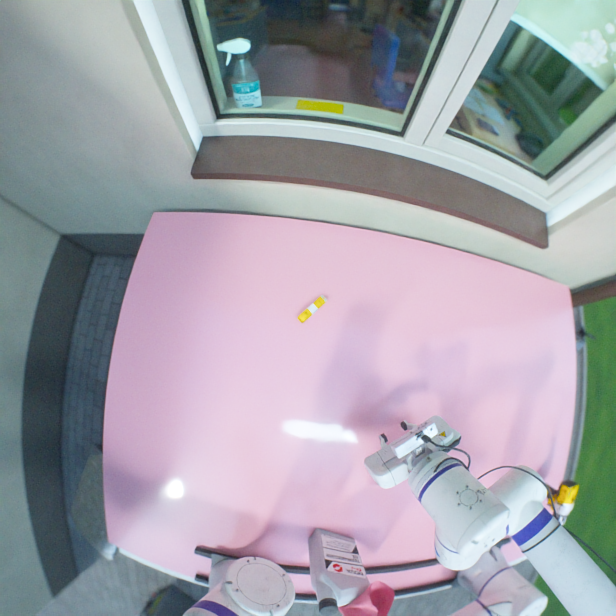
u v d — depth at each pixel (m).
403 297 0.641
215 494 0.511
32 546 0.535
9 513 0.497
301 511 0.502
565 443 0.502
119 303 1.393
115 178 0.634
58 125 0.354
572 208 0.422
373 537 0.475
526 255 0.695
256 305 0.634
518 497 0.222
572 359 0.584
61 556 0.727
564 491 0.329
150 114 0.398
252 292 0.643
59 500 0.954
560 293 0.651
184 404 0.570
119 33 0.185
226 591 0.232
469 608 0.236
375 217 0.750
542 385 0.567
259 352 0.606
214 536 0.474
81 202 0.770
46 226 0.980
